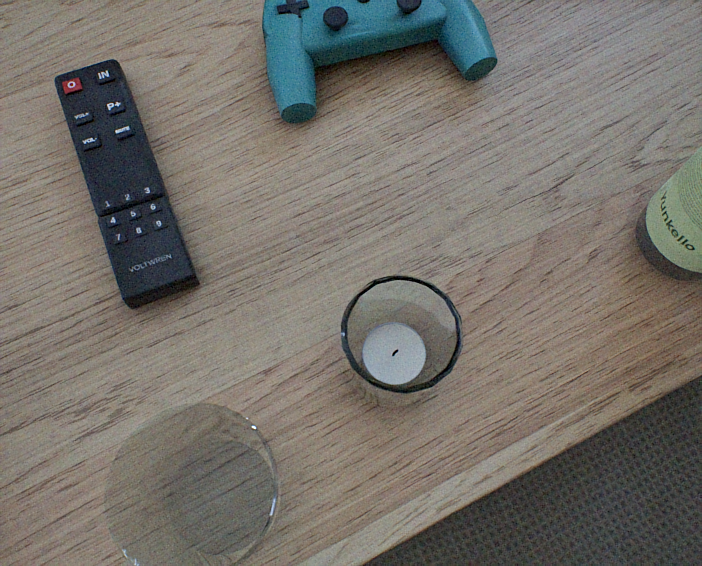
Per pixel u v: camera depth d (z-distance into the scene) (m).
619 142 0.471
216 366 0.415
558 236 0.447
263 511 0.387
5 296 0.428
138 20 0.500
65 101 0.453
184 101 0.477
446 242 0.444
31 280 0.432
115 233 0.422
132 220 0.424
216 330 0.422
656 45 0.498
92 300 0.428
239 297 0.430
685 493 0.797
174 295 0.430
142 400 0.407
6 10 0.501
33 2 0.504
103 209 0.426
